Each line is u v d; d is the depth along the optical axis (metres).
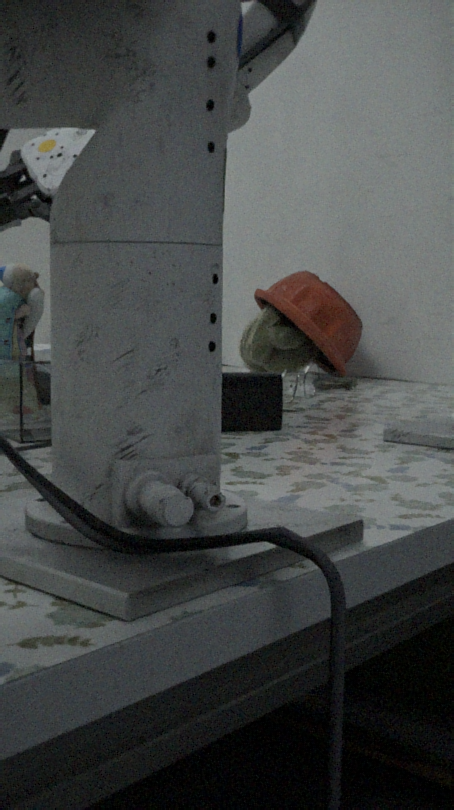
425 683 1.633
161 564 0.451
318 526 0.527
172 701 0.430
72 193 0.477
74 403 0.490
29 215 0.962
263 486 0.693
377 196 1.520
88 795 0.395
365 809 1.623
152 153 0.464
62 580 0.434
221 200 0.502
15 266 1.042
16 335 1.053
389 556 0.547
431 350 1.469
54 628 0.400
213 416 0.509
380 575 0.541
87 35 0.459
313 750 1.834
